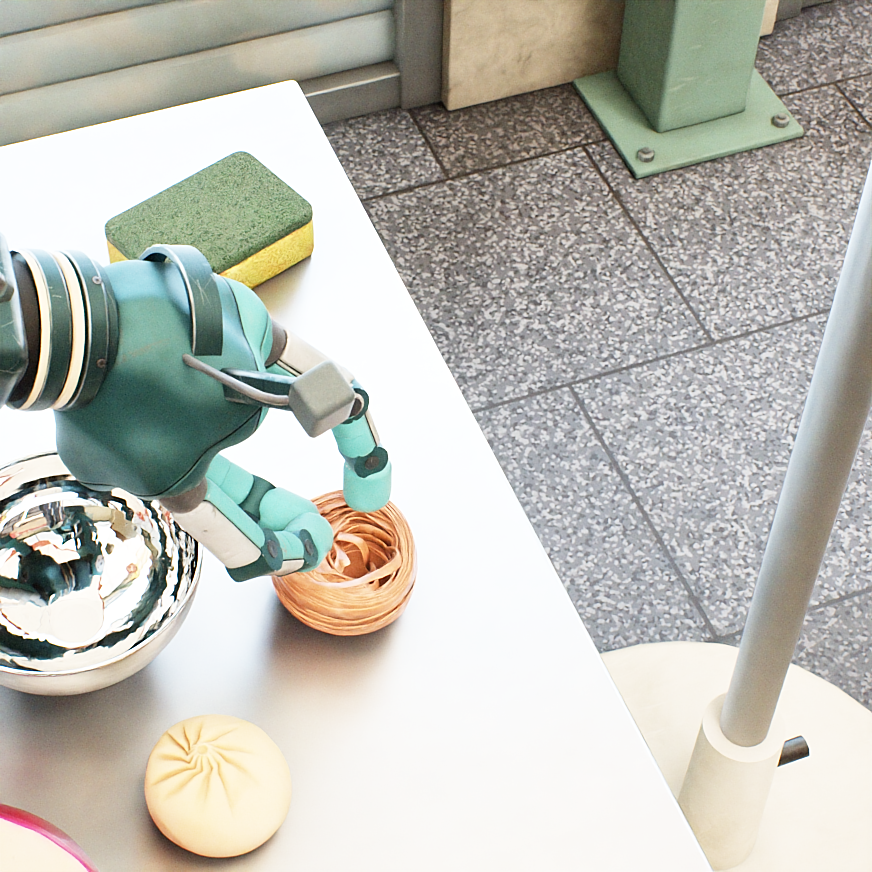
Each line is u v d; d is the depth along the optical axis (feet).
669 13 7.761
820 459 4.118
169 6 7.623
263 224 3.064
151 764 2.398
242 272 3.055
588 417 7.172
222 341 2.194
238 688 2.590
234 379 2.111
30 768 2.501
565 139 8.257
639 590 6.632
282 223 3.066
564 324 7.500
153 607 2.619
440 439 2.899
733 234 7.868
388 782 2.496
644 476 6.981
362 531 2.705
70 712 2.560
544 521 6.831
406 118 8.334
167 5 7.622
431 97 8.372
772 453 7.067
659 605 6.590
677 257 7.769
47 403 2.139
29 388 2.143
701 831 5.401
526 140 8.248
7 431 2.895
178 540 2.623
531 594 2.705
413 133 8.267
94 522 2.688
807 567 4.433
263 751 2.413
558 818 2.465
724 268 7.730
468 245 7.796
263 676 2.604
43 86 7.705
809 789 5.759
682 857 2.430
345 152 8.174
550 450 7.058
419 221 7.888
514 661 2.628
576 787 2.496
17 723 2.547
